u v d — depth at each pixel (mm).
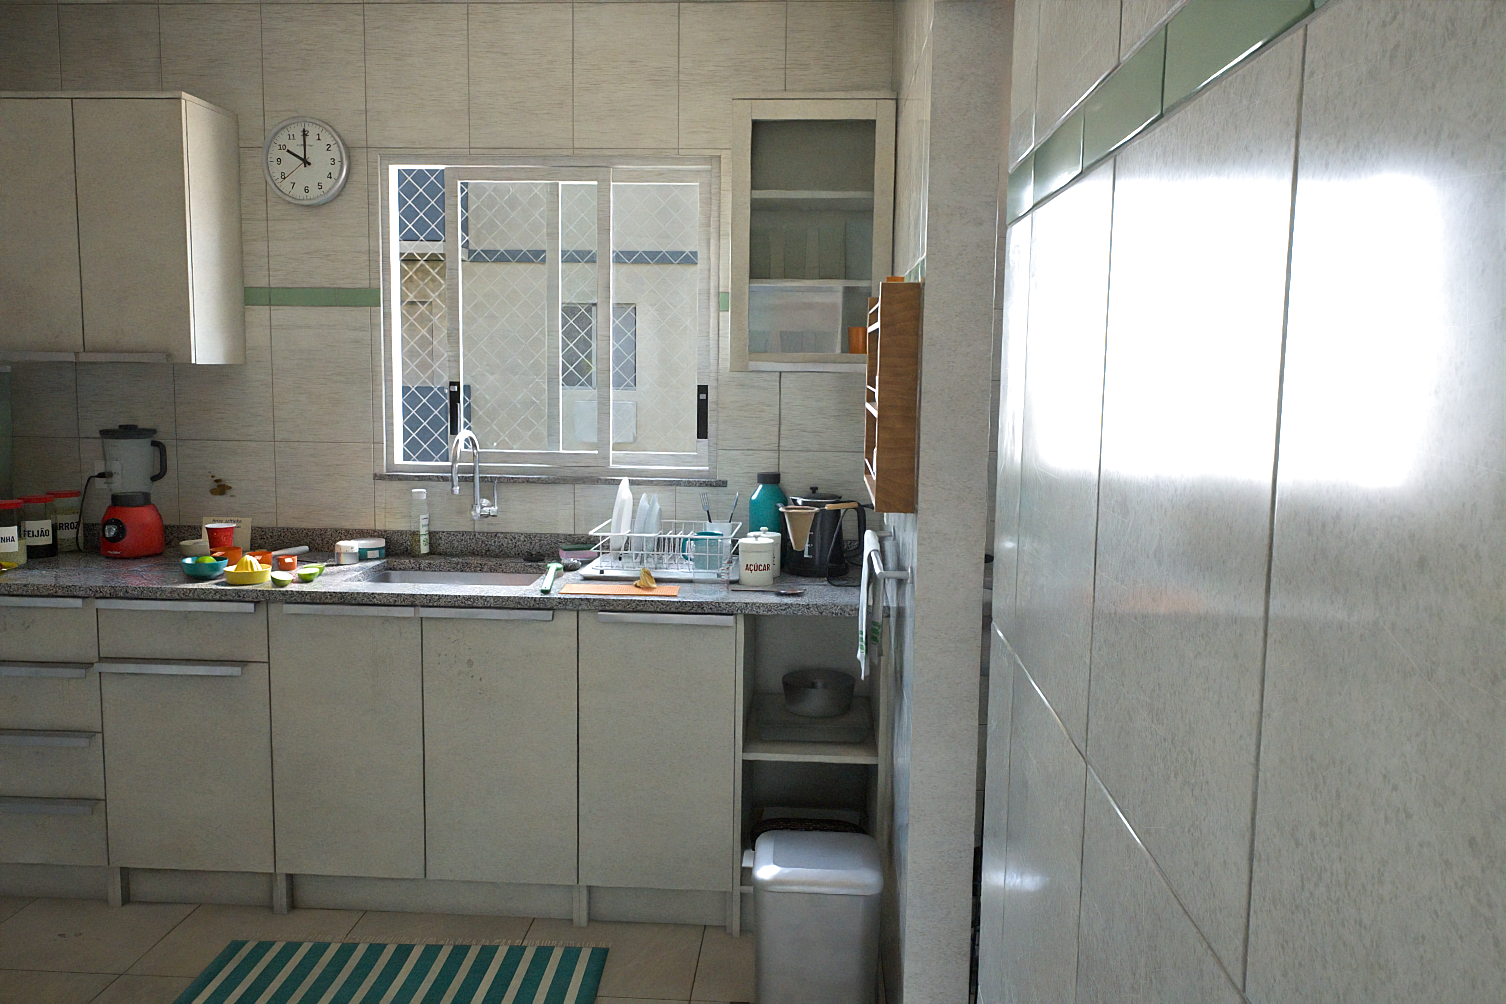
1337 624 427
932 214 2140
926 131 2181
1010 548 1145
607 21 3402
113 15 3492
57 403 3632
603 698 3031
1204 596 573
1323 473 441
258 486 3621
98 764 3139
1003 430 1203
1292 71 480
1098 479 795
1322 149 449
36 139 3230
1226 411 548
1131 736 698
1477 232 342
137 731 3122
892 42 3358
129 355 3245
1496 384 330
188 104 3224
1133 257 718
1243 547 523
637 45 3404
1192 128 609
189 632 3083
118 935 3050
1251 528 514
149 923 3115
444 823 3096
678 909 3144
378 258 3520
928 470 2191
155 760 3128
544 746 3055
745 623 3058
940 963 2294
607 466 3598
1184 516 607
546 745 3055
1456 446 350
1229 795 534
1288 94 484
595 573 3300
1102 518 781
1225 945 535
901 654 2531
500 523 3585
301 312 3553
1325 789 434
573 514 3568
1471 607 341
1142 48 706
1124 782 712
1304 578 456
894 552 2820
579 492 3559
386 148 3483
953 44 2106
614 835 3070
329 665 3068
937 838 2267
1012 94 1190
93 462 3646
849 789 3597
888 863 2811
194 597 3045
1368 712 402
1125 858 709
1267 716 491
